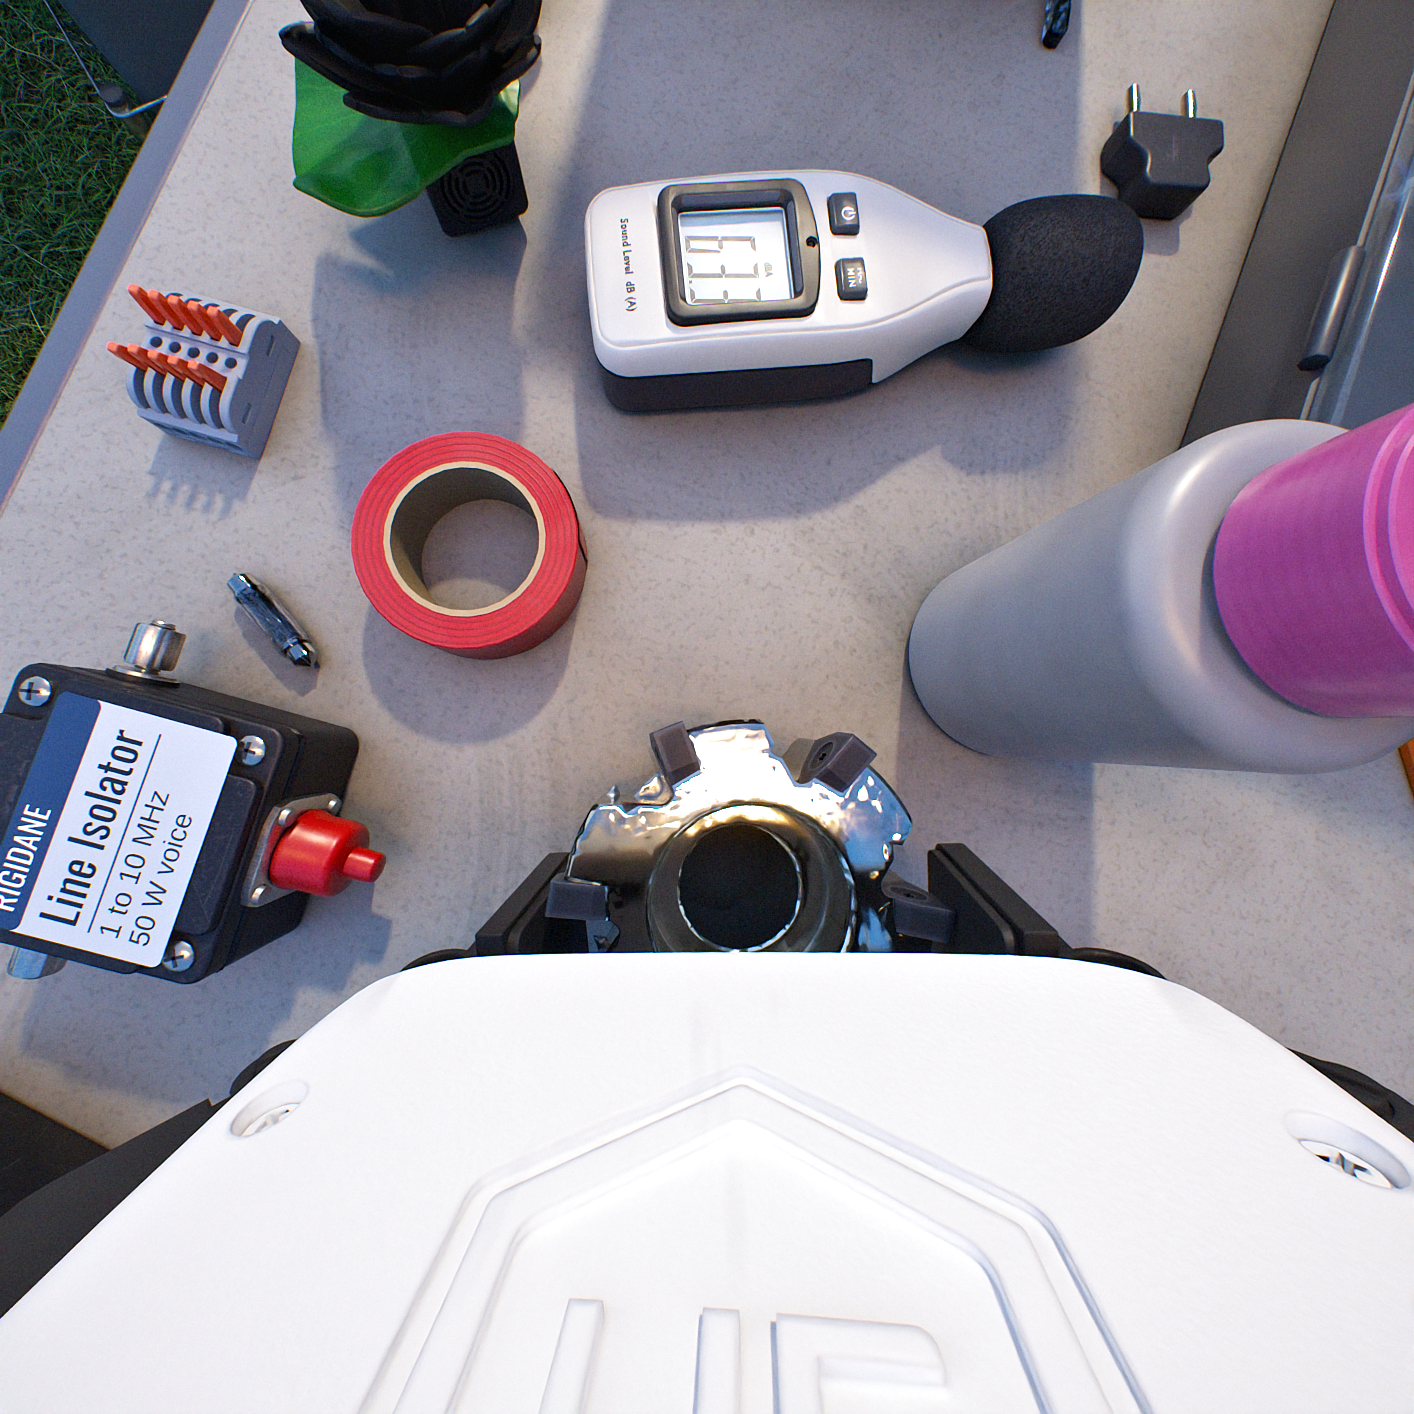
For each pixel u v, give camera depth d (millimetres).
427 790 153
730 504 164
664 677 159
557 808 155
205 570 154
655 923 117
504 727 156
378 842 151
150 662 132
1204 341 177
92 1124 142
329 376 160
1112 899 162
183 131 163
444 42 108
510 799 154
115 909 114
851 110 176
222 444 154
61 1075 143
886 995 54
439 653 156
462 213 156
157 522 154
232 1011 146
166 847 115
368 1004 60
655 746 110
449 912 151
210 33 165
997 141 178
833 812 109
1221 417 158
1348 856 167
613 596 160
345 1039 55
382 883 151
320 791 140
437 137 136
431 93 121
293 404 159
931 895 114
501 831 153
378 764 153
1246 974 162
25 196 873
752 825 122
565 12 173
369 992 62
